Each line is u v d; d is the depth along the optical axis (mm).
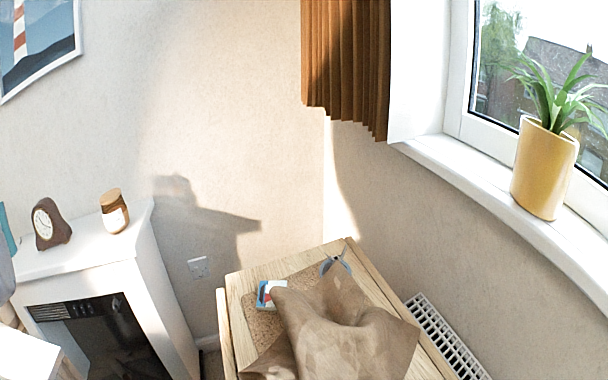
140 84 591
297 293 393
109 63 522
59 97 462
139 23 525
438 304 442
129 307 594
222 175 805
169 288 808
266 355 314
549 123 199
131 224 582
